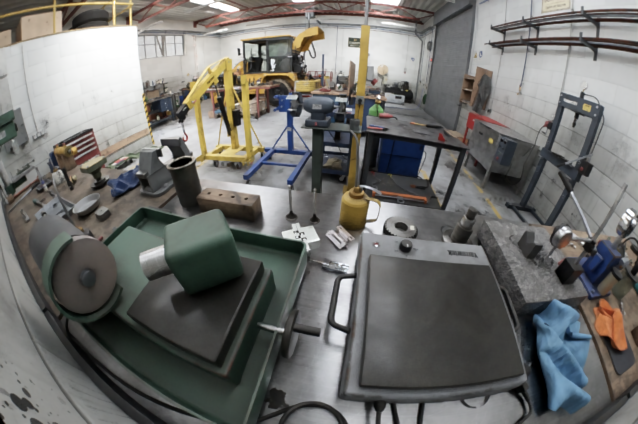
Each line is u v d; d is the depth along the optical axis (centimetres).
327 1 667.3
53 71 123.6
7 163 83.7
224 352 22.2
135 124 332.9
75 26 144.4
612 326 18.9
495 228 51.2
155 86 687.7
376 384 21.4
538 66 191.5
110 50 215.2
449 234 56.9
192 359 21.5
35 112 115.9
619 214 82.2
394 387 20.9
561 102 141.6
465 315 28.8
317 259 50.8
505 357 21.1
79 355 17.1
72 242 17.6
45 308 20.1
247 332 27.1
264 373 23.6
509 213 223.2
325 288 44.1
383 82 979.7
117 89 264.2
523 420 14.6
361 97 183.6
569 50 120.7
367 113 397.1
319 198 72.6
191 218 28.2
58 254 14.5
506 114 299.2
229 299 27.5
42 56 92.9
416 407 23.2
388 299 32.6
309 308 39.9
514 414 16.9
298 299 41.5
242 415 20.1
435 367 22.4
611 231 91.0
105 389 15.0
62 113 166.2
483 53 350.2
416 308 30.9
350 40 932.2
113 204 63.7
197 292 27.0
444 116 608.1
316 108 167.8
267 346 30.1
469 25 381.8
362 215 57.4
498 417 17.7
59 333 17.8
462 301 31.2
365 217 59.0
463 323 27.7
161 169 71.4
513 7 202.8
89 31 155.2
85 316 18.0
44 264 13.0
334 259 51.0
